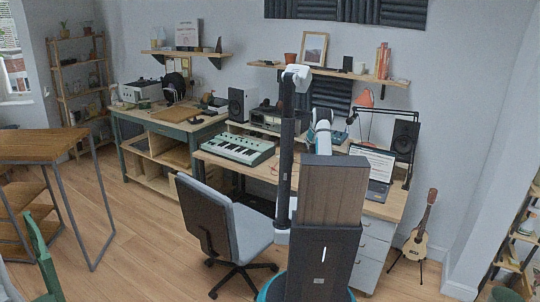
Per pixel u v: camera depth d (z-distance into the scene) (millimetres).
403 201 1638
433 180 1964
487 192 1478
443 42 1623
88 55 3596
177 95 2825
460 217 1925
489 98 1576
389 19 1745
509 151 1339
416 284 1925
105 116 3757
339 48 2024
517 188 1369
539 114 1210
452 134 1786
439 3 1550
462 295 1734
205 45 2670
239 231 1831
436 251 2098
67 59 3170
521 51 1359
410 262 2134
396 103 1939
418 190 2054
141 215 2680
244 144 2193
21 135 1893
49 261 909
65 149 1714
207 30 2596
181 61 2895
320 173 1079
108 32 3451
